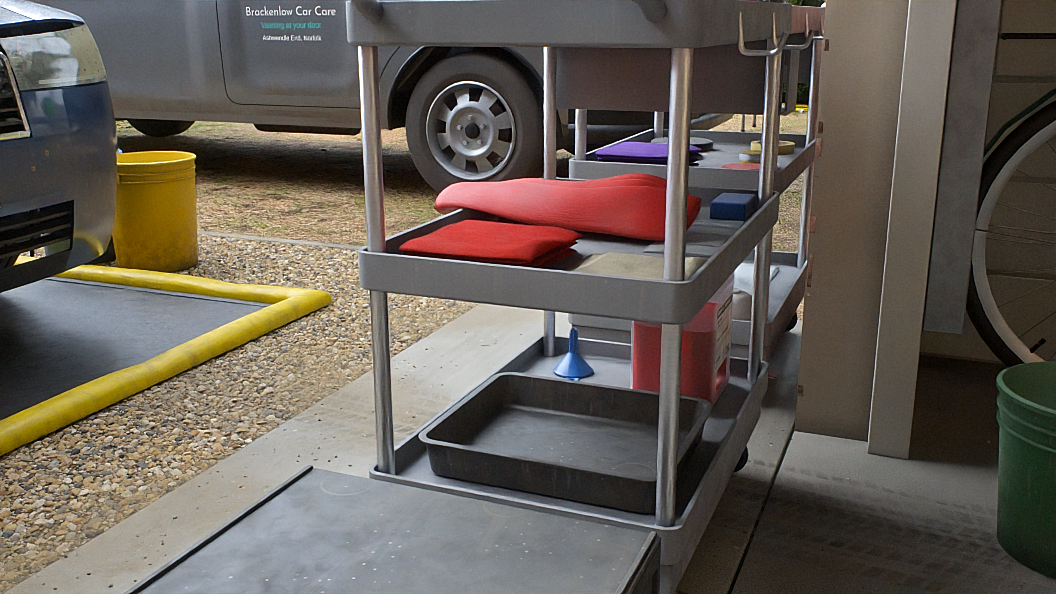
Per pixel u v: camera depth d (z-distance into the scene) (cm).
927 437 199.4
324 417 210.8
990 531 162.9
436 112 440.1
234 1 459.8
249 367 242.1
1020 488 150.1
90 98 244.3
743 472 184.5
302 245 371.7
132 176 319.7
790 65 169.2
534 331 267.9
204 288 302.2
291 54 456.1
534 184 162.6
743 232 143.1
